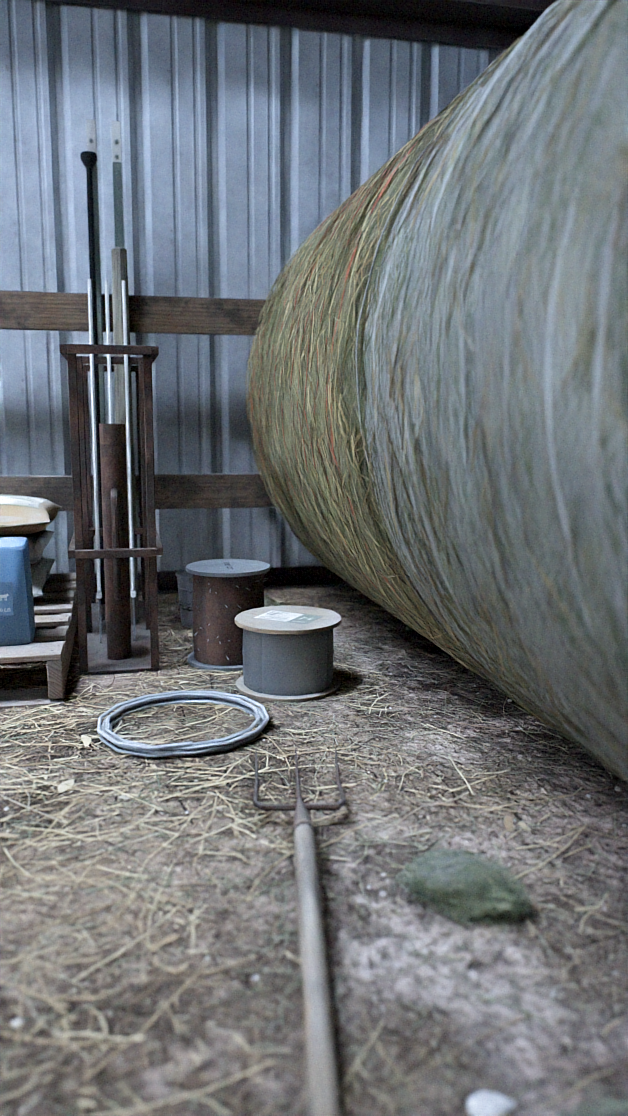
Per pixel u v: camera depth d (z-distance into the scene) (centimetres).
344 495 215.9
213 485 351.7
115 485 255.6
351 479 203.0
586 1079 98.7
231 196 354.9
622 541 93.3
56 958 120.8
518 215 112.0
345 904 134.5
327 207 364.3
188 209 351.9
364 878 142.1
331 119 359.0
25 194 337.4
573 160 101.8
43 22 329.5
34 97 332.8
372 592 268.6
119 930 127.4
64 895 136.6
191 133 347.6
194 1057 101.7
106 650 274.9
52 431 353.9
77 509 244.2
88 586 294.4
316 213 363.6
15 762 188.3
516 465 111.9
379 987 114.9
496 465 119.2
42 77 332.4
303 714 220.2
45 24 329.8
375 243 193.0
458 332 128.8
